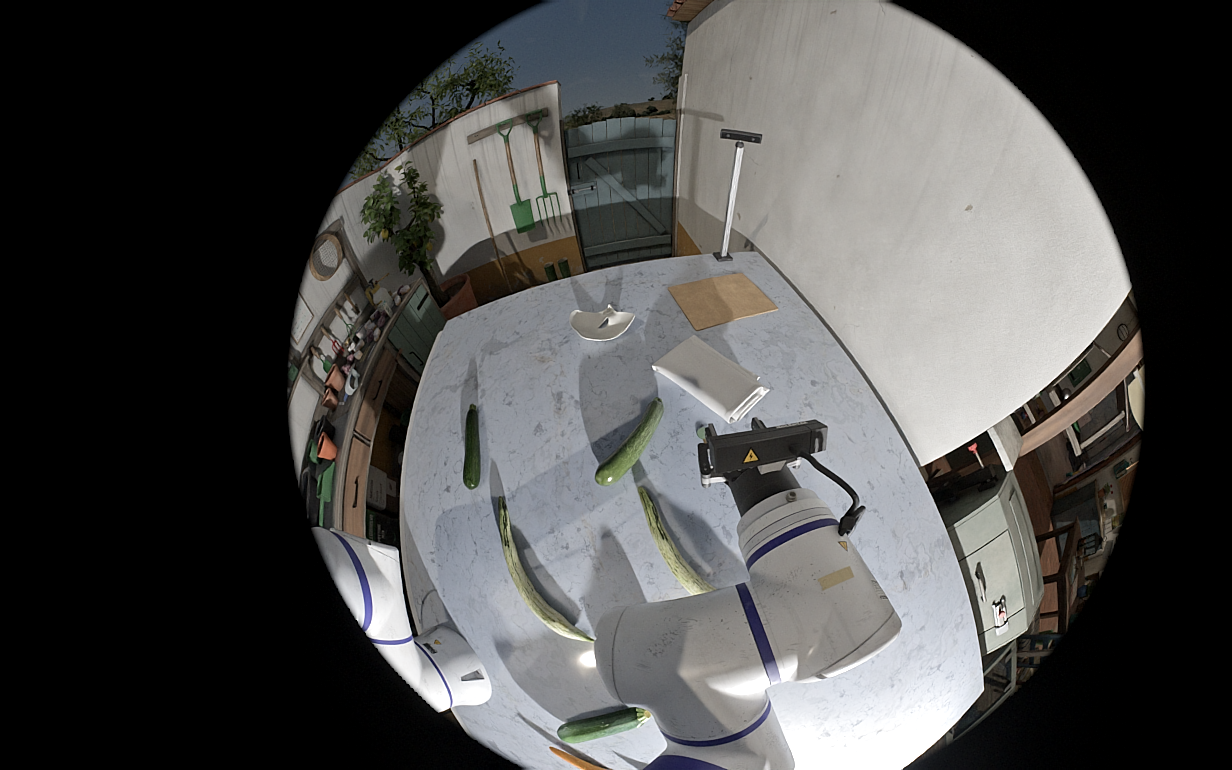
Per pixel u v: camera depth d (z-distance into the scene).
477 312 0.643
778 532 0.189
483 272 1.652
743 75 0.565
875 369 0.639
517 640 0.218
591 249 2.058
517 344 0.582
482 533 0.320
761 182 0.841
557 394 0.516
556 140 1.079
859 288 0.615
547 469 0.423
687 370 0.540
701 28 0.490
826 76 0.314
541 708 0.132
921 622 0.285
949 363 0.414
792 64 0.360
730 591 0.160
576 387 0.532
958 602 0.293
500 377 0.519
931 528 0.415
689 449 0.487
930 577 0.347
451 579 0.238
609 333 0.623
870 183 0.437
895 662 0.237
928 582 0.340
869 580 0.139
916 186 0.332
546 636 0.243
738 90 0.652
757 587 0.158
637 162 1.539
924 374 0.487
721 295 0.751
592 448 0.462
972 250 0.284
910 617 0.298
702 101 0.950
